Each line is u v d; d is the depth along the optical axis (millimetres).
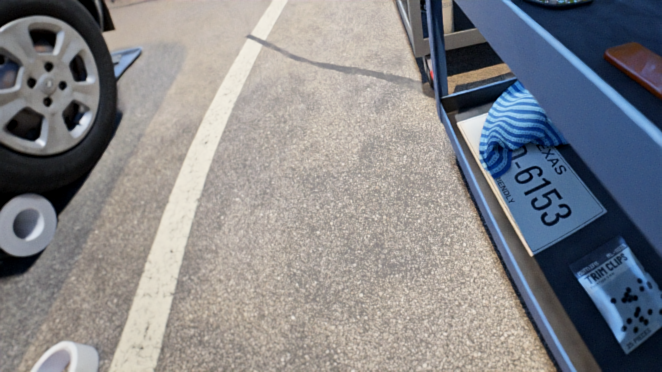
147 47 1015
